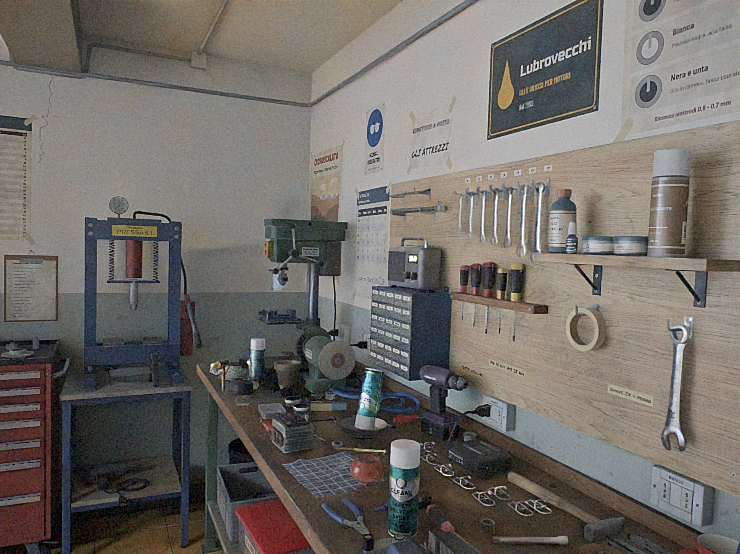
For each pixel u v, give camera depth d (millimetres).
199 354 3178
